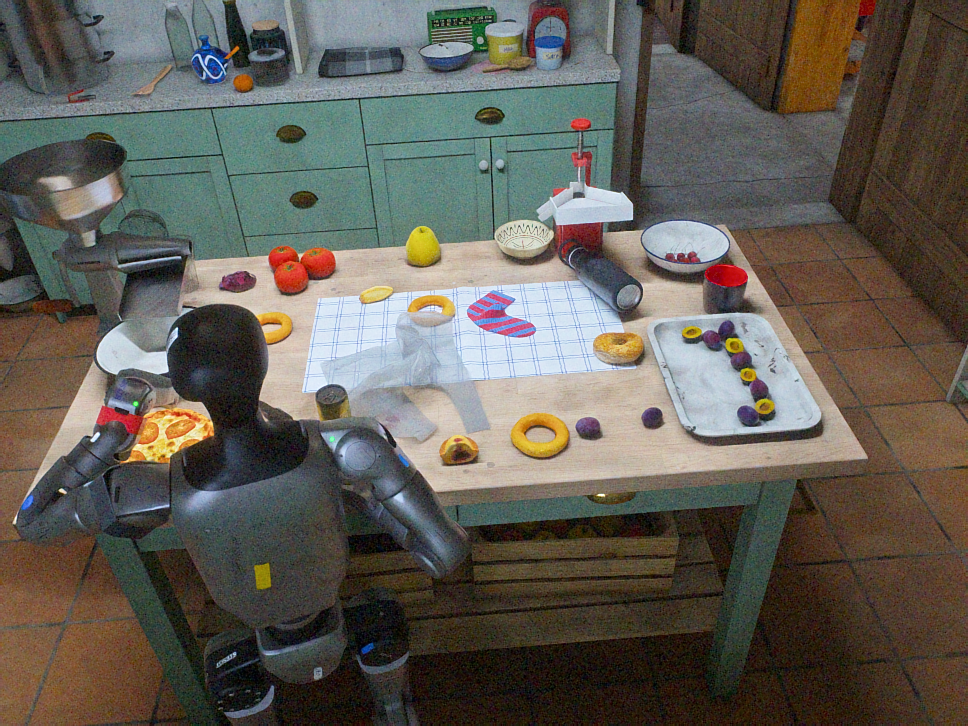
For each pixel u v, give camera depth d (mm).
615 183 3468
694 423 1428
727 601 1749
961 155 2842
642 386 1515
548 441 1410
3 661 2081
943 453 2518
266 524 1020
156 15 2938
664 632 1854
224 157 2871
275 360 1622
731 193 3909
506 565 1855
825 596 2134
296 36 2782
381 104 2791
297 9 2841
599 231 1840
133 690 2004
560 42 2745
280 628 1202
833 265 3377
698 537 2053
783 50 4545
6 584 2271
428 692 1969
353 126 2832
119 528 994
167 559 2317
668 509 1514
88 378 1601
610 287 1640
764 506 1515
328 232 3079
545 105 2831
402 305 1754
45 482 1099
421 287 1809
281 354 1636
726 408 1455
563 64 2826
